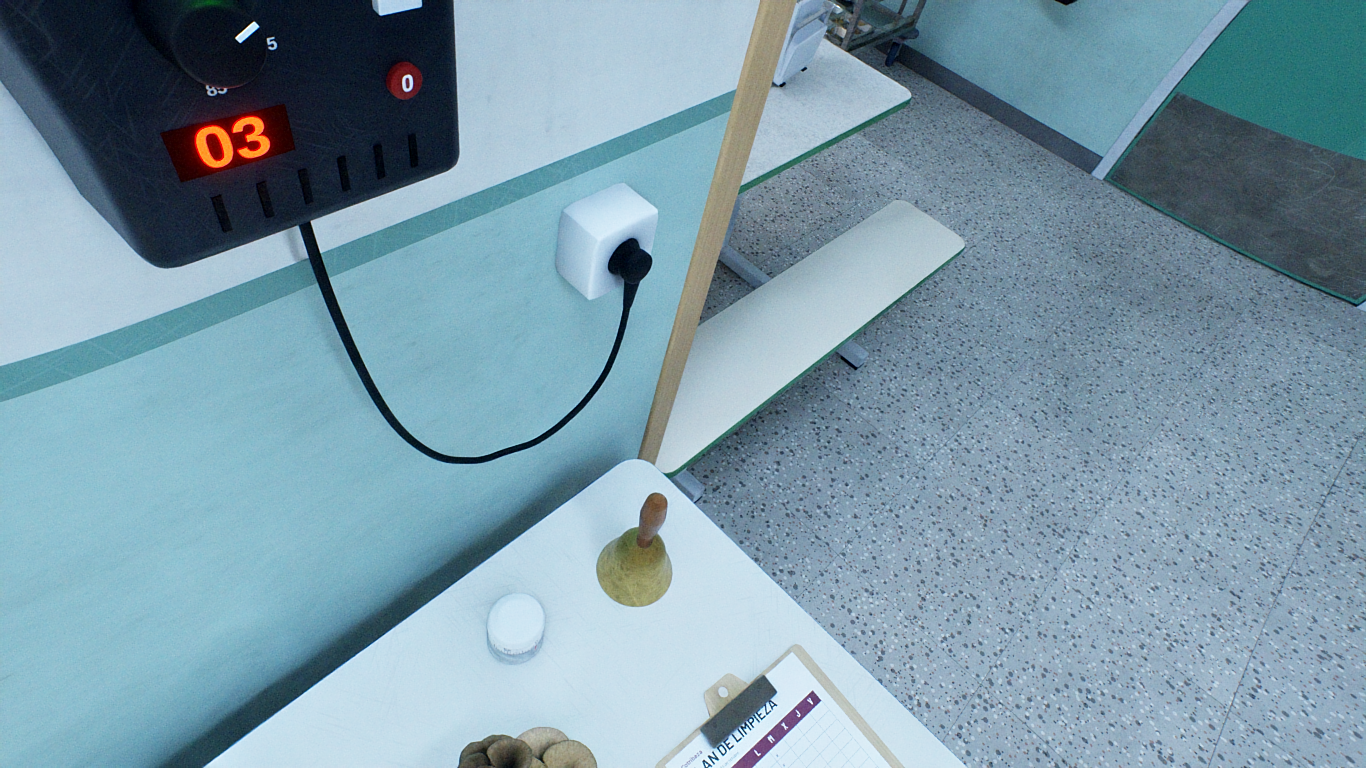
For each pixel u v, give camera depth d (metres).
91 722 0.674
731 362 1.641
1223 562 2.044
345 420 0.644
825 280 1.875
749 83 0.749
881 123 3.192
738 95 0.754
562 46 0.549
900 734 0.882
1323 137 2.741
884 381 2.239
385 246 0.549
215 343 0.498
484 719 0.811
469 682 0.832
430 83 0.395
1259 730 1.767
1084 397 2.352
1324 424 2.462
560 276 0.737
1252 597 1.989
